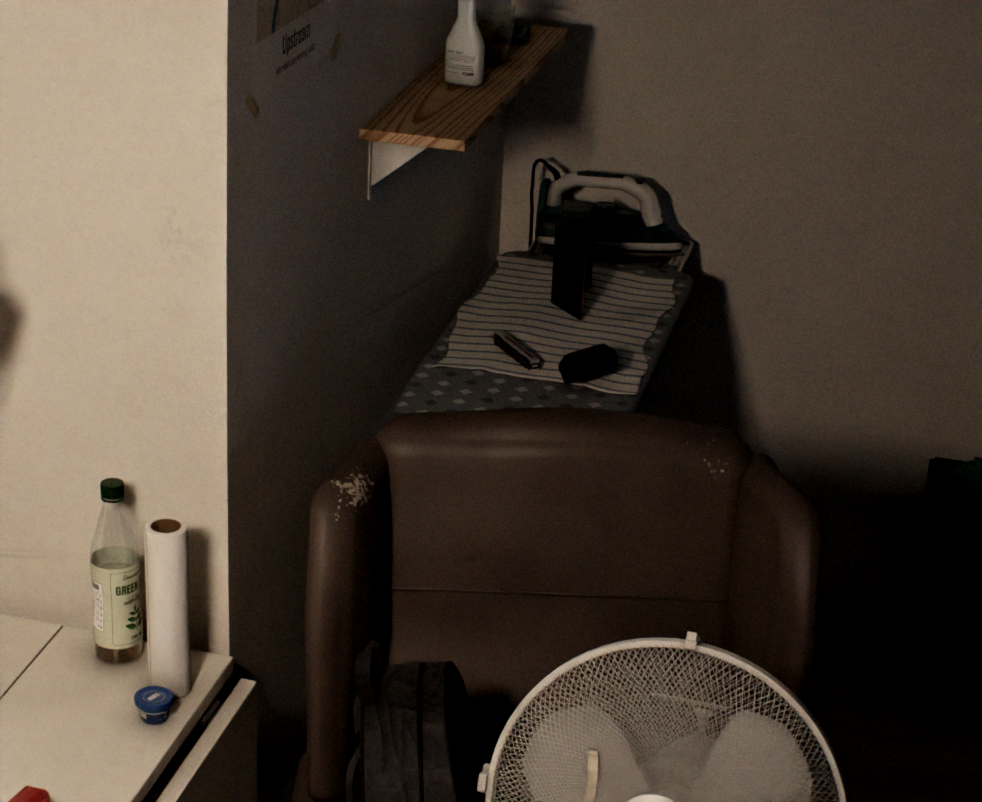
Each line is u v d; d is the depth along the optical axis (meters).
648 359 3.637
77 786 2.656
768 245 4.241
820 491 4.422
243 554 3.014
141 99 2.709
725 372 4.371
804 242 4.220
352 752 2.911
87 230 2.803
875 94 4.067
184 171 2.734
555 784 2.498
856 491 4.401
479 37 3.484
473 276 4.194
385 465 2.930
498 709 3.006
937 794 4.026
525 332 3.717
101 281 2.828
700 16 4.093
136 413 2.894
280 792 3.365
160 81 2.693
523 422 2.945
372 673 2.676
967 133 4.051
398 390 3.745
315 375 3.238
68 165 2.772
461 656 2.994
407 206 3.626
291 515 3.218
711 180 4.218
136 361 2.862
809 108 4.111
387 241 3.533
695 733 2.551
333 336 3.303
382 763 2.566
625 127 4.219
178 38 2.664
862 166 4.129
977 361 4.225
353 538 2.817
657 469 2.938
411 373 3.818
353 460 2.881
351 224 3.311
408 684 2.642
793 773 2.472
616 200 4.284
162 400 2.876
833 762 2.448
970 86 4.013
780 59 4.087
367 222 3.398
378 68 3.331
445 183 3.864
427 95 3.454
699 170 4.216
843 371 4.306
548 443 2.936
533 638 2.994
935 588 4.442
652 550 2.960
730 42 4.099
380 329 3.569
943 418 4.291
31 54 2.723
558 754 2.559
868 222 4.171
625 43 4.152
